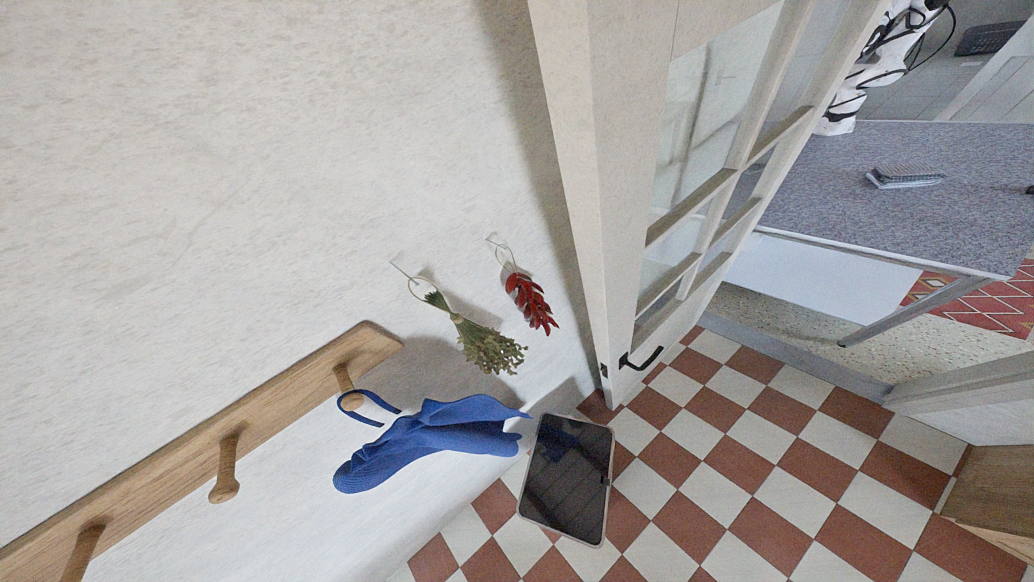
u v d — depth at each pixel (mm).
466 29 259
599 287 436
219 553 488
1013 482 978
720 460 1359
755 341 1696
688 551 1183
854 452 1264
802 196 1373
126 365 254
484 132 328
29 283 194
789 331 1687
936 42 3594
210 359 294
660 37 208
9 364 211
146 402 281
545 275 596
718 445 1400
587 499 866
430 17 239
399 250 352
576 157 253
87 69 162
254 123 214
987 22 3291
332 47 215
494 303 543
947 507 1084
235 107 203
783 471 1279
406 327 438
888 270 1581
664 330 1089
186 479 339
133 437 293
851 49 544
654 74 226
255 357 321
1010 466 1023
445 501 1170
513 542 1340
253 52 194
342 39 216
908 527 1086
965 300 1567
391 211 317
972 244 1008
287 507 528
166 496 336
